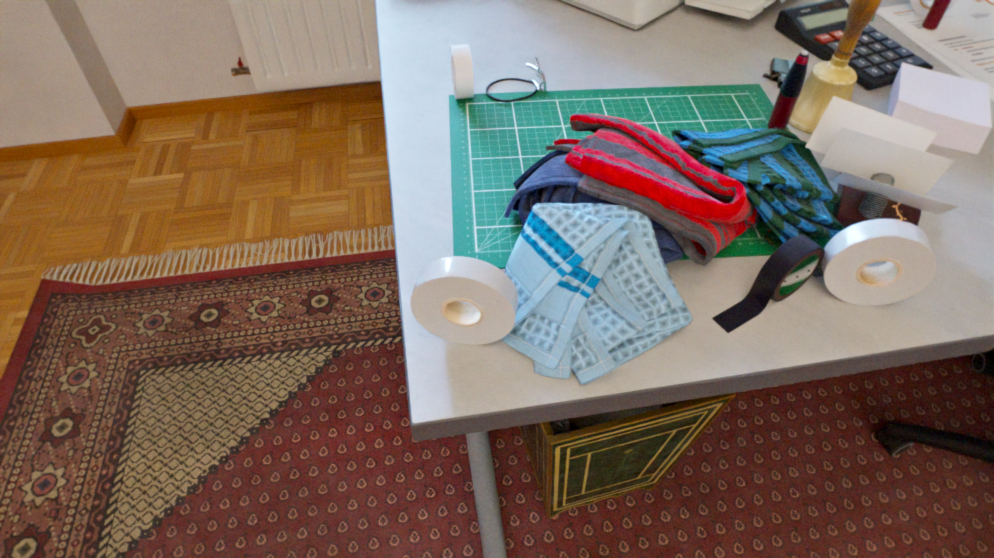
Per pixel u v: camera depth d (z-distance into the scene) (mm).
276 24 1729
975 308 495
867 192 535
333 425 1260
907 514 1129
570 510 1142
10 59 1668
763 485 1170
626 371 458
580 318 452
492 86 719
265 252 1585
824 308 496
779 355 466
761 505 1144
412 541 1105
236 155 1877
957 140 630
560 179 518
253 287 1509
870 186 516
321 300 1481
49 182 1800
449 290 430
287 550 1095
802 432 1243
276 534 1114
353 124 1980
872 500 1147
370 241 1609
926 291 508
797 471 1188
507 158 623
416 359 466
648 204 493
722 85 714
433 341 477
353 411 1281
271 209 1712
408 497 1160
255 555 1089
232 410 1283
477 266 426
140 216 1697
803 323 486
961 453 1104
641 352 465
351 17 1750
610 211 493
